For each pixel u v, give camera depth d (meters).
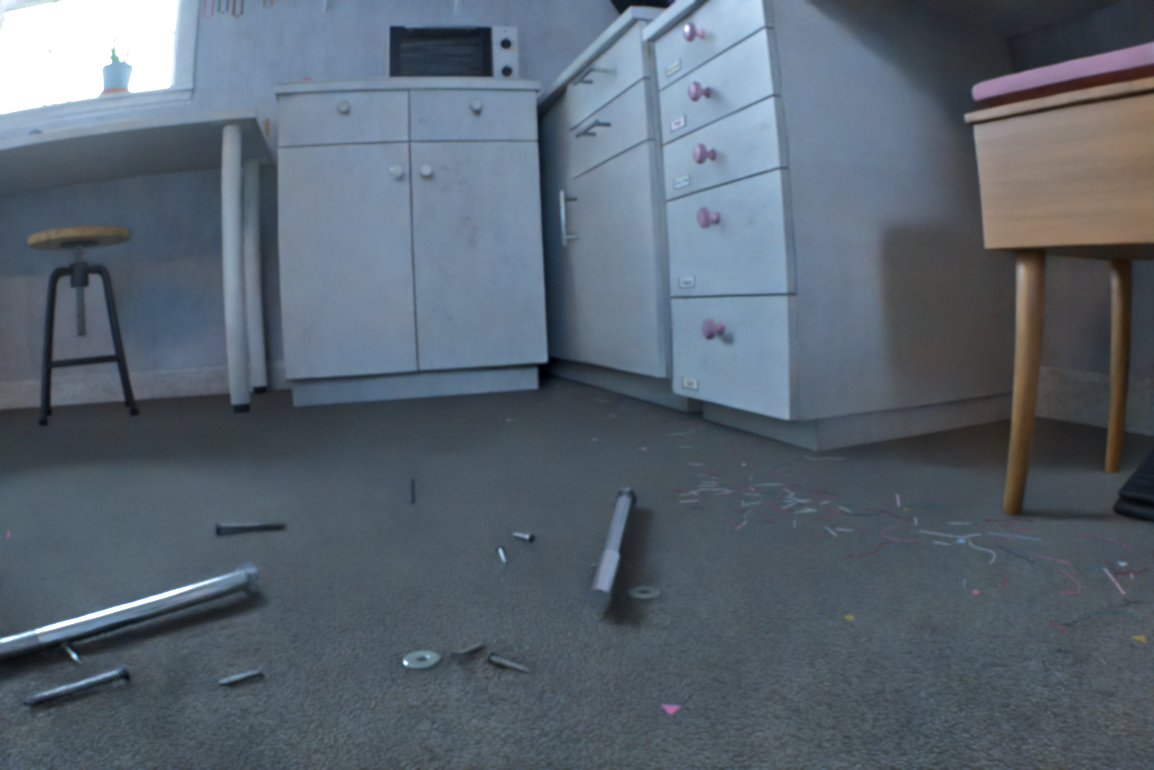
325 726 0.371
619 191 1.550
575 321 1.962
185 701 0.384
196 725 0.358
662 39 1.273
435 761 0.340
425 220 1.812
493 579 0.609
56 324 2.045
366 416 1.602
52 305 1.754
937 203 1.056
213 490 0.936
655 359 1.440
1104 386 0.993
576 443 1.201
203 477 1.016
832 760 0.312
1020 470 0.636
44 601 0.513
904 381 1.058
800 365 1.000
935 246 1.060
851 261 1.013
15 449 1.250
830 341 1.011
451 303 1.847
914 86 1.031
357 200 1.762
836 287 1.008
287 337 1.743
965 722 0.319
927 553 0.579
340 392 1.854
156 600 0.496
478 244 1.853
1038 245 0.578
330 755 0.341
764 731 0.349
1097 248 0.551
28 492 0.895
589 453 1.116
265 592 0.575
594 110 1.652
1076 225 0.532
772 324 1.029
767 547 0.645
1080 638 0.373
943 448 0.977
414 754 0.347
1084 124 0.502
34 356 2.029
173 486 0.957
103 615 0.459
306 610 0.540
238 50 2.137
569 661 0.453
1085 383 1.036
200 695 0.394
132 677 0.405
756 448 1.083
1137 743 0.248
